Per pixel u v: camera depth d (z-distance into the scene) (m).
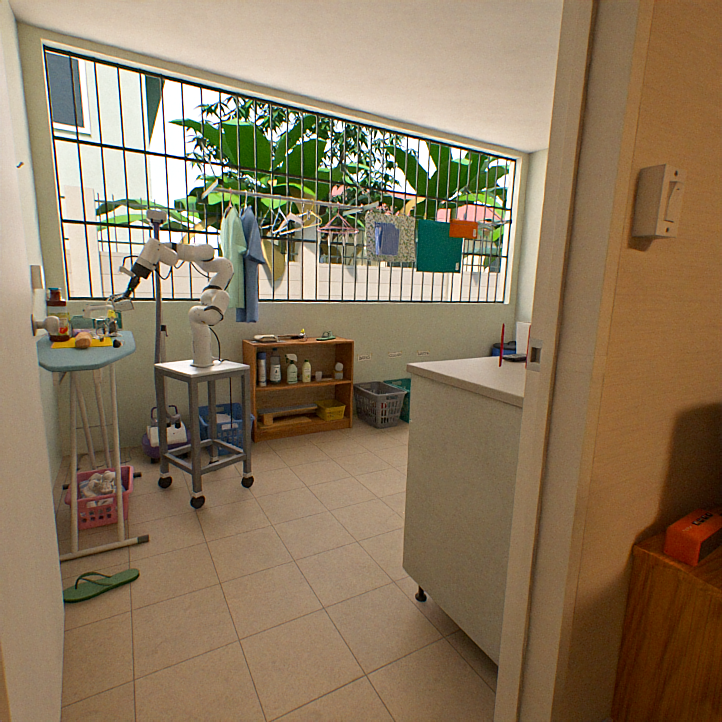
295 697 1.199
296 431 3.259
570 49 0.812
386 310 3.810
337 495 2.353
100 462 2.703
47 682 0.937
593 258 0.796
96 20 2.307
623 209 0.775
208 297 2.222
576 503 0.861
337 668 1.292
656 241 0.843
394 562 1.793
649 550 0.978
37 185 2.501
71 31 2.417
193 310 2.201
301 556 1.817
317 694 1.209
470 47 2.457
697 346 0.996
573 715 0.998
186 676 1.255
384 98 3.140
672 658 0.952
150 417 3.005
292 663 1.305
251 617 1.480
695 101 0.827
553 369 0.876
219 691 1.211
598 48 0.766
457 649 1.371
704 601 0.891
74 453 1.948
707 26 0.805
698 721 0.916
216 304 2.183
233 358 3.218
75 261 4.631
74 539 1.788
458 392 1.269
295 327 3.418
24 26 2.366
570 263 0.837
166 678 1.247
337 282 6.244
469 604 1.287
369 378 3.842
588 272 0.806
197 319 2.193
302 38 2.411
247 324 3.227
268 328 3.311
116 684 1.226
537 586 0.956
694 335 0.980
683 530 0.940
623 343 0.847
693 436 1.063
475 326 4.365
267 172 3.193
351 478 2.565
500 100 3.127
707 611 0.887
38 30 2.395
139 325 2.876
